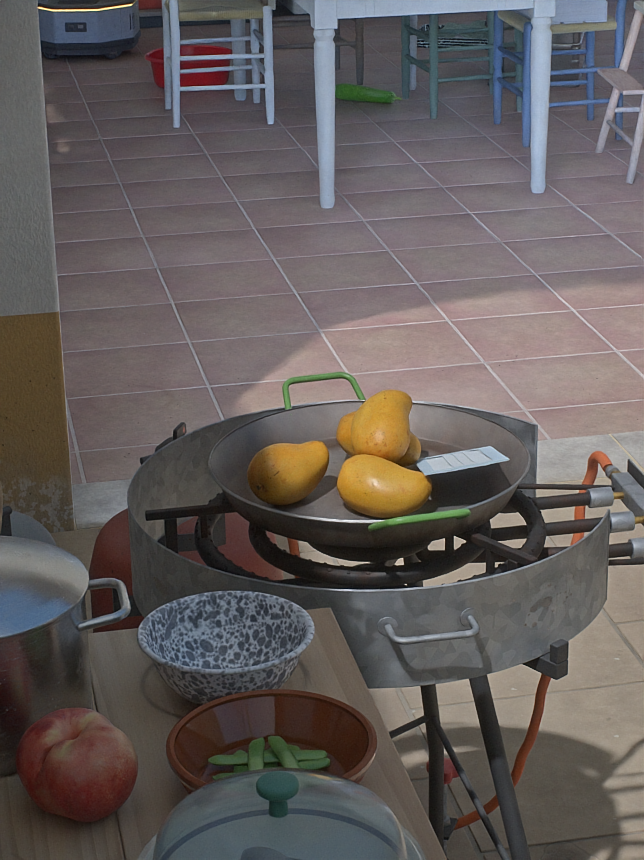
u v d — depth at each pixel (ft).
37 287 12.756
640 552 7.590
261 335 17.260
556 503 8.039
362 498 7.237
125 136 24.780
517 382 15.998
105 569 9.582
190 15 24.722
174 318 17.755
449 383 16.007
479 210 21.083
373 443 7.385
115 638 5.851
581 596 7.153
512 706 11.019
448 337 17.105
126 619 9.525
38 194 12.538
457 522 7.096
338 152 23.741
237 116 25.772
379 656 6.797
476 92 26.933
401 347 16.876
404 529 7.012
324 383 16.065
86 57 29.947
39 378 12.981
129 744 4.868
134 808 4.972
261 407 15.569
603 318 17.522
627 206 21.123
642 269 18.917
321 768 5.086
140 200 21.755
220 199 21.731
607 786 10.214
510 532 7.755
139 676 5.626
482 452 7.675
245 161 23.397
